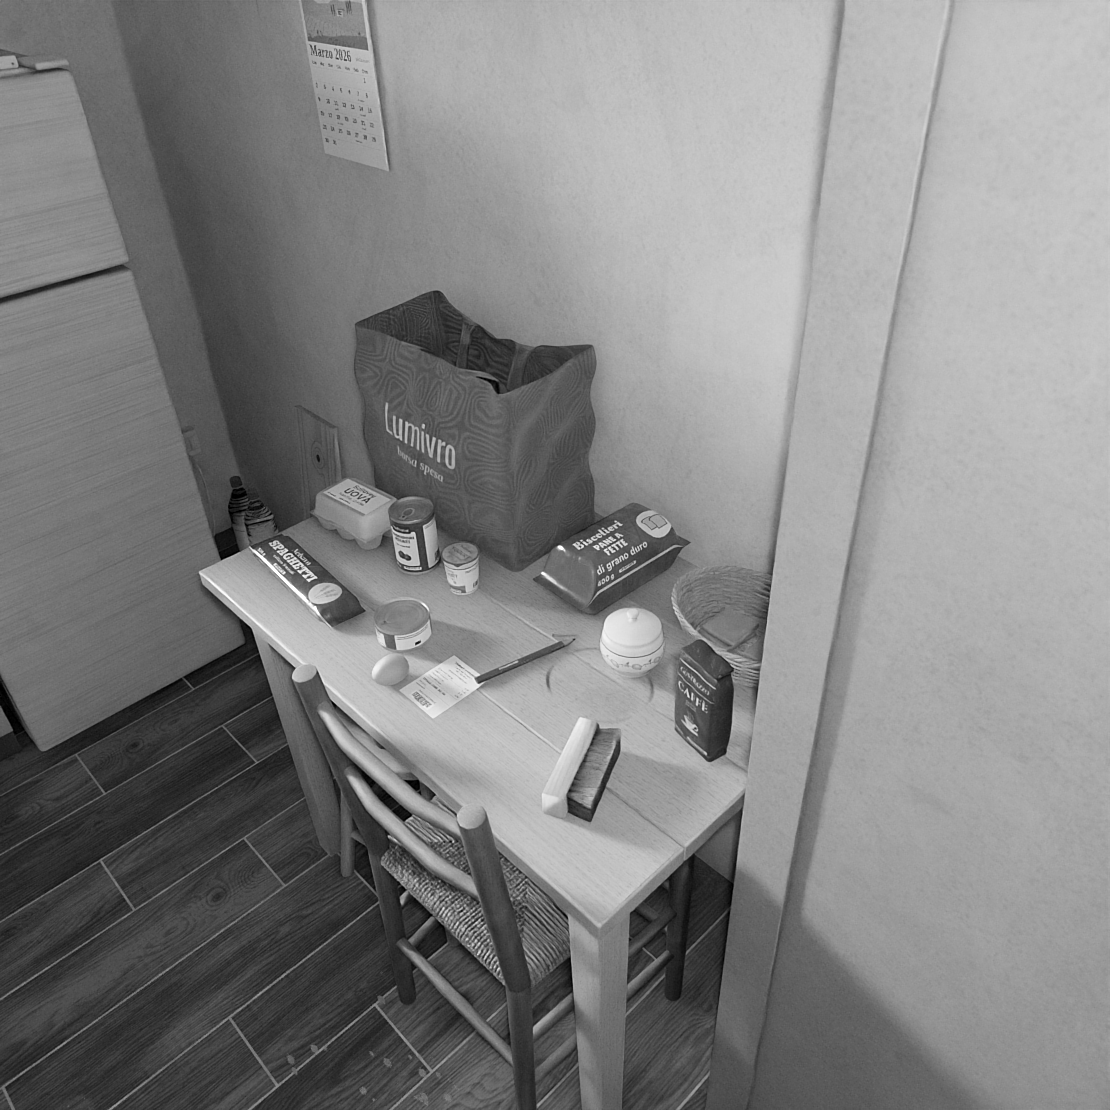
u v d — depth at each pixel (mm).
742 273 1279
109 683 2319
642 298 1427
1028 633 723
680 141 1261
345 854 1967
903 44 594
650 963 1832
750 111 1163
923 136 610
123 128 2390
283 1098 1655
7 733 2217
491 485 1505
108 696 2332
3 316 1823
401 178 1735
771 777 1020
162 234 2566
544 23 1340
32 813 2179
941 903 925
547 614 1505
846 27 615
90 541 2134
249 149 2085
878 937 1020
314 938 1900
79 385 1976
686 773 1236
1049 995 873
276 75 1887
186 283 2663
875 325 694
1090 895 789
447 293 1791
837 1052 1181
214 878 2021
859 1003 1100
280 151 1995
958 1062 1014
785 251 1216
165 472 2193
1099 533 648
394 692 1376
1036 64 553
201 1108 1647
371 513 1630
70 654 2214
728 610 1462
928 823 889
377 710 1348
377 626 1435
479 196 1604
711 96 1196
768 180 1189
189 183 2383
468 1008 1557
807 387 762
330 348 2224
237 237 2327
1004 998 919
